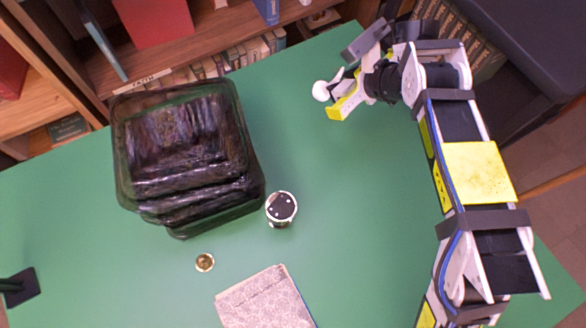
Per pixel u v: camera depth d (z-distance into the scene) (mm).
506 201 364
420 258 755
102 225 757
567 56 827
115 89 859
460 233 339
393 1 1117
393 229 778
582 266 1479
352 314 706
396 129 880
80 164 810
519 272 332
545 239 1519
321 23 1286
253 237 759
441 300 357
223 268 731
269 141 853
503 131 967
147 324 684
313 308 707
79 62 843
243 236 759
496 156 389
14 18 667
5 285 643
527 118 882
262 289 707
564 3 897
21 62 849
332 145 855
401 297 722
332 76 937
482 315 383
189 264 732
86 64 885
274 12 922
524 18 871
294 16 977
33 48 688
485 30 859
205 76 1034
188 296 707
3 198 772
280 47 1091
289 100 902
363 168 834
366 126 880
